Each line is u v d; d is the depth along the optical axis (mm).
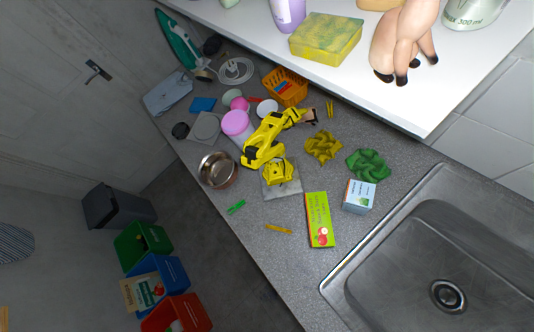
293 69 334
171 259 1560
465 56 236
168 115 1006
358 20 270
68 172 1498
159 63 1389
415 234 638
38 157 1332
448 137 500
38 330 888
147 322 1279
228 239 1590
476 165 498
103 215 1424
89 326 1046
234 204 695
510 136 395
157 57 1358
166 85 1098
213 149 824
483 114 402
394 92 247
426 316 558
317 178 638
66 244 1278
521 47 301
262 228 631
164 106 1015
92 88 1284
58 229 1312
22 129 1201
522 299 515
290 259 571
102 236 1546
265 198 654
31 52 1033
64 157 1432
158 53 1347
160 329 1314
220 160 773
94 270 1293
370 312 599
